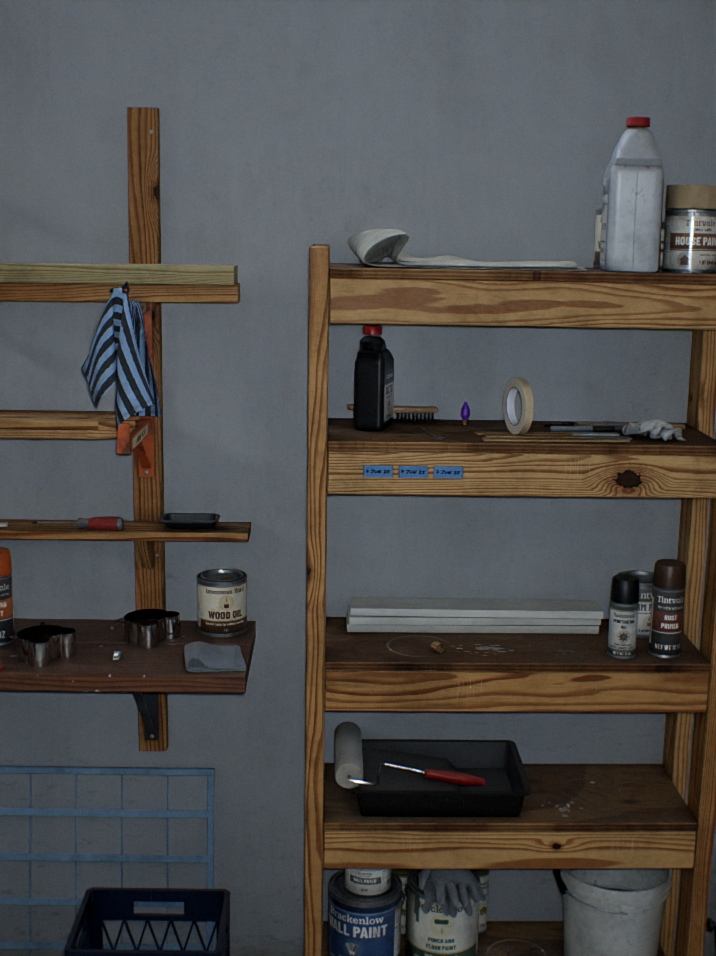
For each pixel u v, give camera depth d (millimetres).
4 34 2603
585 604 2802
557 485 2501
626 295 2430
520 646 2677
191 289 2549
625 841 2657
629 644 2602
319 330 2430
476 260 2716
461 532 2835
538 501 2824
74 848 2968
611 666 2577
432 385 2768
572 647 2675
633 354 2763
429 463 2487
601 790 2806
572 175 2684
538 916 3028
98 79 2625
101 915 2853
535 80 2644
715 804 2644
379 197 2686
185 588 2847
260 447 2787
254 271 2711
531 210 2697
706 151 2680
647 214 2394
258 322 2733
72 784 2936
